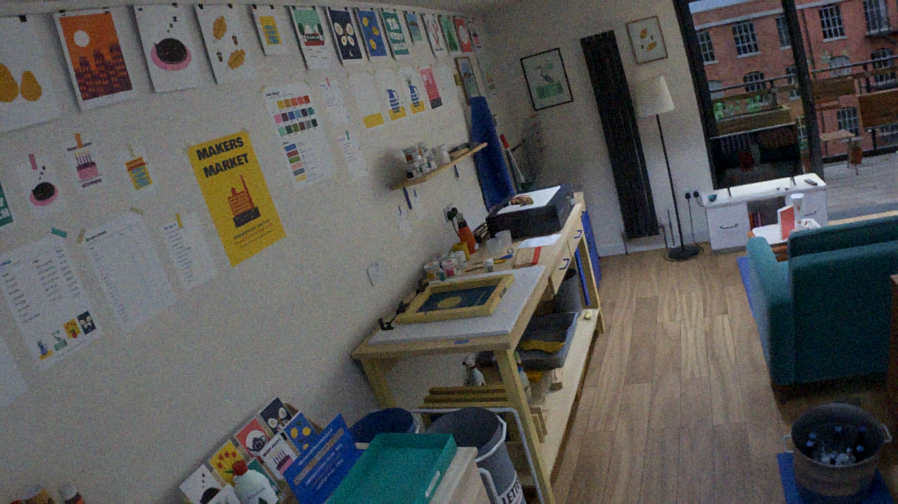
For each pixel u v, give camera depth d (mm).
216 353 1549
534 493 2245
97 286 1224
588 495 2124
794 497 1666
